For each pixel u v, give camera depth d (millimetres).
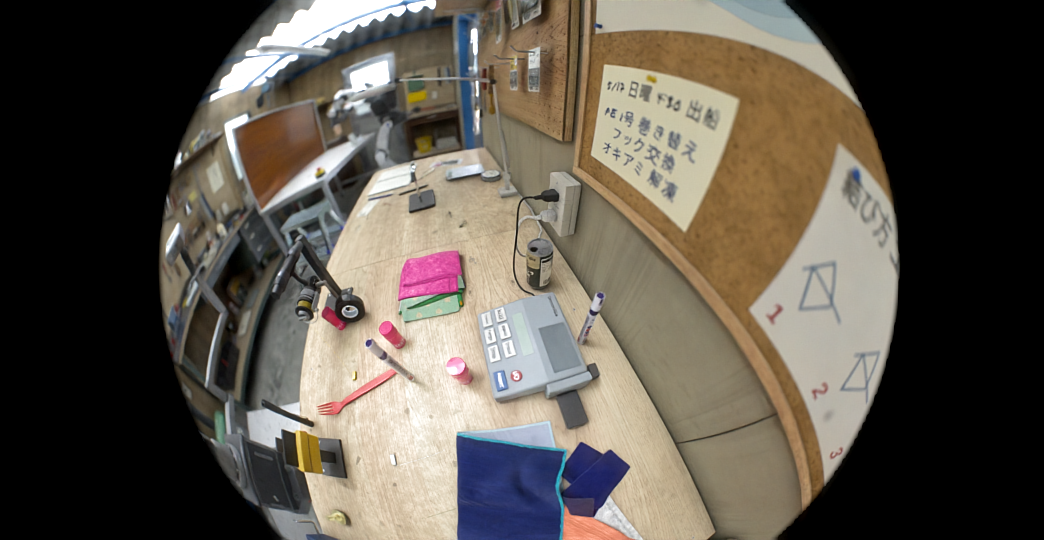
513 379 316
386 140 1778
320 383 294
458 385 342
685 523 124
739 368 158
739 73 76
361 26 1068
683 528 117
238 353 569
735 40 56
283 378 781
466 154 1164
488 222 671
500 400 316
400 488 195
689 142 162
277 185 1126
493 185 854
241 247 804
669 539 108
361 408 283
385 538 105
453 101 2818
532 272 455
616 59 194
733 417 155
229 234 597
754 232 126
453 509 185
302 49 467
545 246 437
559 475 222
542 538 147
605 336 412
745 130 102
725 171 137
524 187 747
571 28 224
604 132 278
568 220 454
